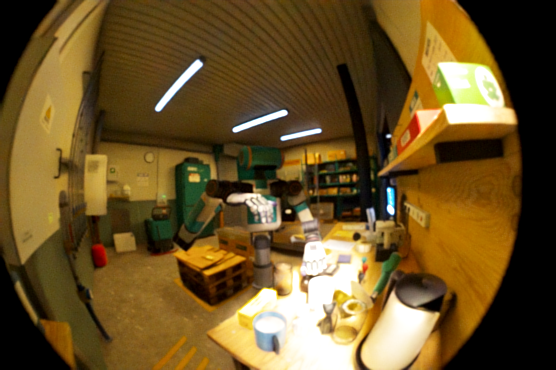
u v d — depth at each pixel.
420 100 0.370
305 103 2.688
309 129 4.861
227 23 1.020
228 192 0.546
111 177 2.710
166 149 4.026
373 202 4.755
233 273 1.706
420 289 0.127
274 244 3.027
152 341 0.684
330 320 0.281
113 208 2.778
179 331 0.917
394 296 0.158
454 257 0.162
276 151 0.872
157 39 1.012
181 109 2.625
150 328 0.839
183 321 1.071
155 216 2.763
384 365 0.077
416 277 0.162
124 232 2.914
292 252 2.973
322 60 1.534
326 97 2.424
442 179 0.299
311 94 2.368
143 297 1.292
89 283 0.950
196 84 1.965
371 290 0.408
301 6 0.813
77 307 0.369
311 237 0.621
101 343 0.346
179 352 0.659
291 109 2.946
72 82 0.529
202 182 4.291
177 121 3.107
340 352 0.193
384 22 0.495
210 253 1.921
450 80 0.068
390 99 1.081
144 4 0.544
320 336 0.270
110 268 1.693
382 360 0.089
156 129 3.336
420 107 0.391
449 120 0.069
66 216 0.599
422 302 0.101
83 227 1.107
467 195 0.149
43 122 0.181
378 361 0.094
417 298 0.114
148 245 2.853
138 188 3.349
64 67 0.303
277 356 0.223
